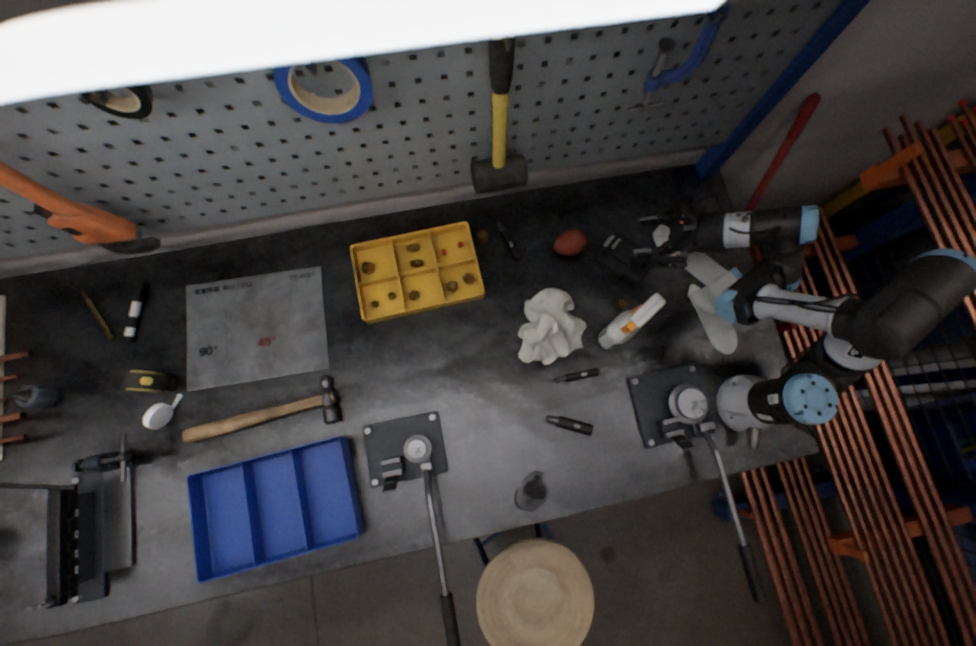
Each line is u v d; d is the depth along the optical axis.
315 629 1.466
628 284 0.936
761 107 0.778
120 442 0.752
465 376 0.873
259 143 0.688
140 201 0.688
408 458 0.803
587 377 0.877
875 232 1.210
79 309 0.865
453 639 0.701
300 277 0.900
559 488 0.832
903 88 0.924
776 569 1.448
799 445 0.874
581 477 0.839
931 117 1.078
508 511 0.818
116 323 0.862
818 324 0.592
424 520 0.807
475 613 1.502
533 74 0.604
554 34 0.546
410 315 0.896
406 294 0.902
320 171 0.712
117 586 0.756
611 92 0.673
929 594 1.039
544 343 0.894
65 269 0.882
